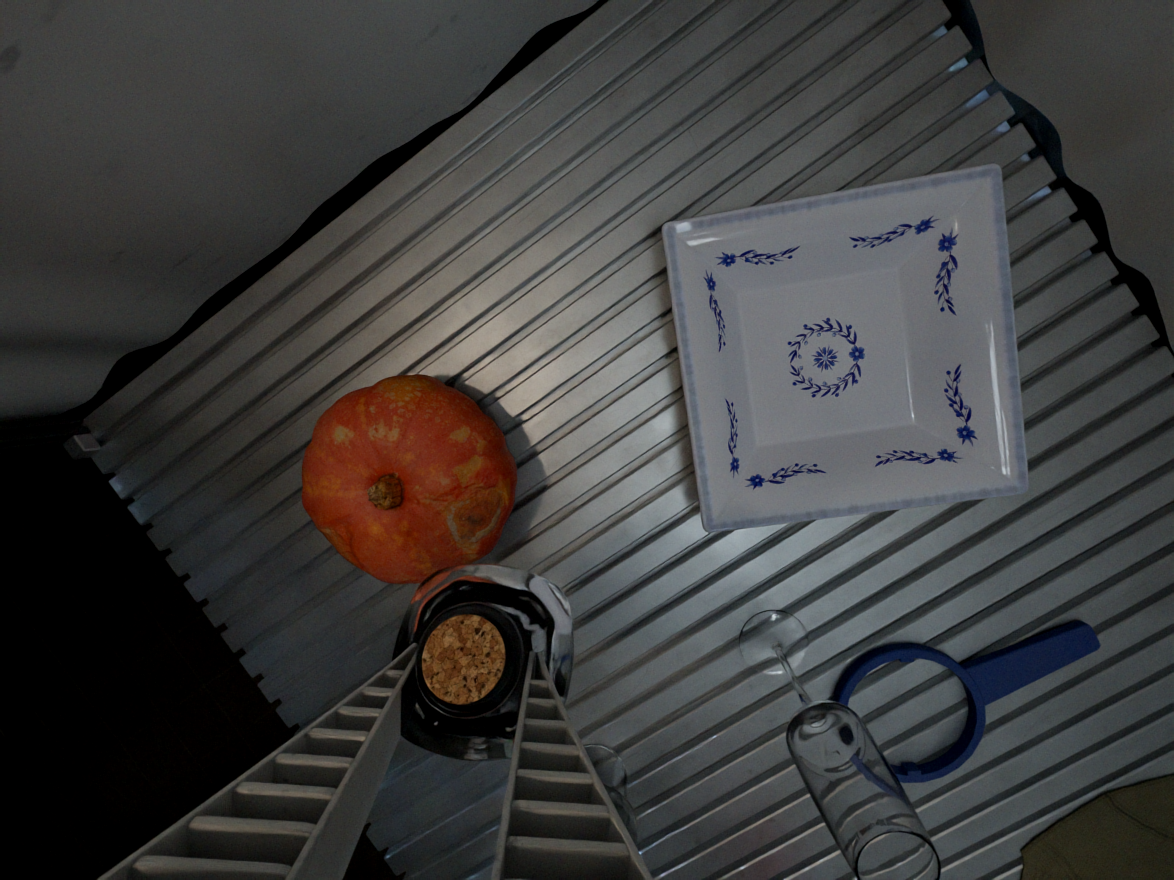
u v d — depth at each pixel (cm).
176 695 138.2
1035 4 38.5
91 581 137.1
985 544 47.7
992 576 47.9
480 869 55.2
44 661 140.5
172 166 35.9
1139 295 110.8
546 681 16.5
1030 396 46.2
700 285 43.4
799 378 46.7
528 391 49.8
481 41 42.6
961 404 43.4
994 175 40.2
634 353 48.6
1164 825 48.5
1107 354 45.4
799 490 44.3
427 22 36.9
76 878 146.1
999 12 41.7
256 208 44.3
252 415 52.2
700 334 43.5
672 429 49.0
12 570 138.7
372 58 37.3
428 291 49.6
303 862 10.1
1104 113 40.0
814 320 46.2
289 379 52.8
